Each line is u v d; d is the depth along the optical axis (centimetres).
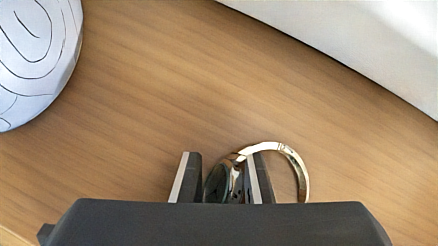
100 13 16.9
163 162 16.3
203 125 16.8
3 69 9.7
